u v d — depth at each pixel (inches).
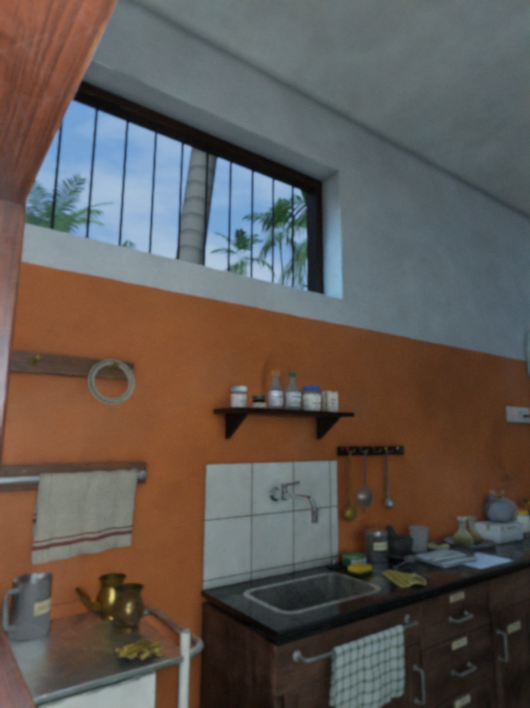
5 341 15.23
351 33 75.84
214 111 76.34
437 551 82.96
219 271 72.82
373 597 61.60
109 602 51.17
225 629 58.85
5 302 15.38
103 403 59.92
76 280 59.98
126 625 47.76
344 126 94.95
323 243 93.72
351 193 93.46
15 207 15.93
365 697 54.43
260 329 75.94
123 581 52.93
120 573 54.42
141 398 62.91
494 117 95.48
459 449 103.25
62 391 57.25
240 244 835.54
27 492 53.63
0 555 51.30
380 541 79.14
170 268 67.98
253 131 80.70
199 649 45.62
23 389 54.79
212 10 71.85
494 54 79.76
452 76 84.72
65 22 8.97
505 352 120.41
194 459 66.22
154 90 71.04
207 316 70.51
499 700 72.71
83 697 37.55
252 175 87.19
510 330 123.43
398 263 99.31
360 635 58.13
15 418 53.91
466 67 82.63
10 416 53.64
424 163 110.15
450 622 68.32
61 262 59.19
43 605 47.13
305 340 81.25
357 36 76.40
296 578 69.86
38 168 13.90
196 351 68.66
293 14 72.47
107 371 60.04
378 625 60.10
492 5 70.68
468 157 109.17
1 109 11.38
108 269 62.61
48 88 10.69
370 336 91.13
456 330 108.69
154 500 62.11
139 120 75.11
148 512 61.43
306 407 74.05
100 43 66.20
